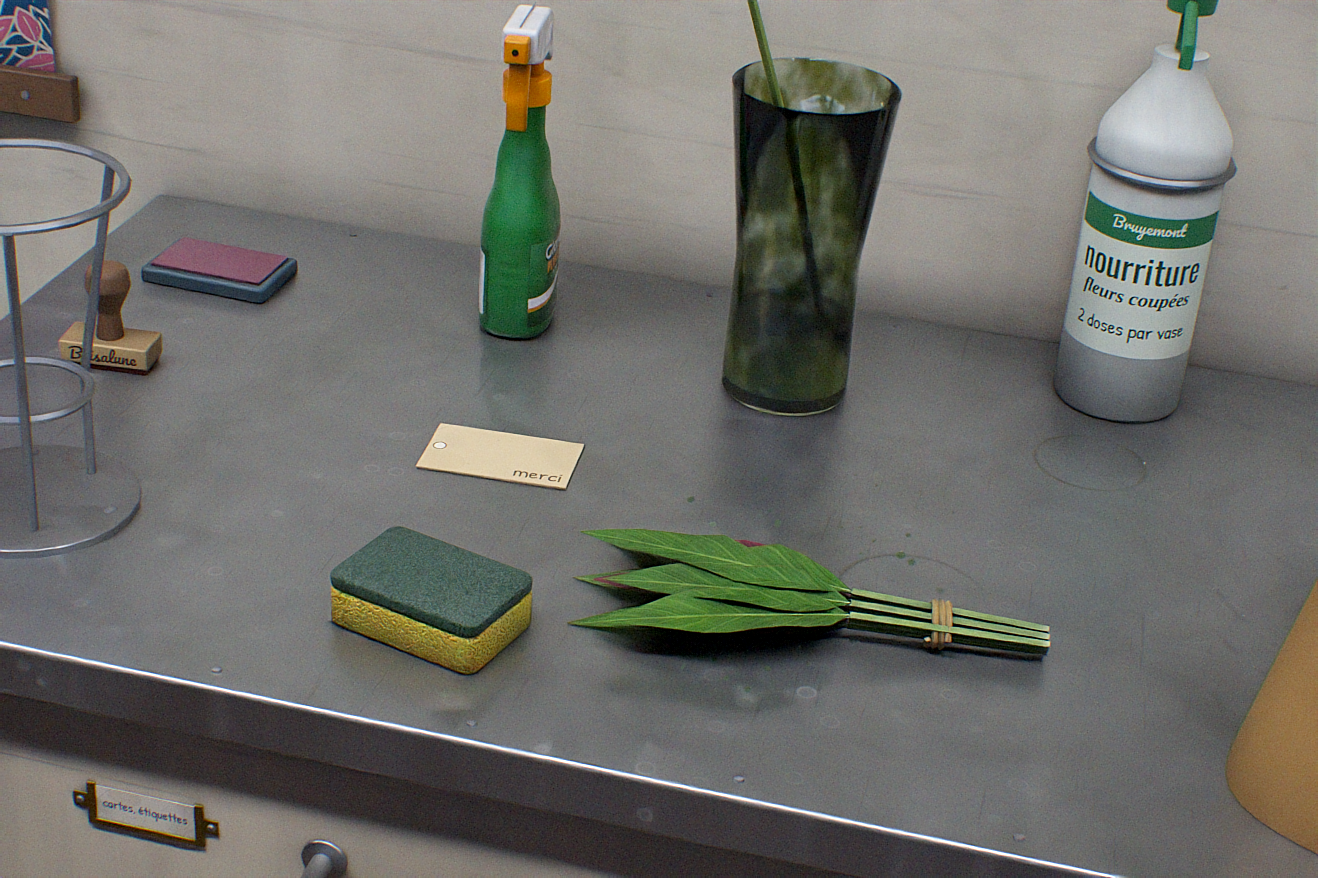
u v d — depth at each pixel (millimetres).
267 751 1121
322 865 1133
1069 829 1037
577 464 1322
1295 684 1033
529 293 1450
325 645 1130
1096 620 1205
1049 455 1376
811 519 1282
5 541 1187
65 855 1193
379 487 1280
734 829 1049
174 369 1396
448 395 1391
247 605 1158
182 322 1458
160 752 1140
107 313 1373
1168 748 1102
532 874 1115
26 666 1114
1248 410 1454
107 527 1208
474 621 1103
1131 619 1209
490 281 1450
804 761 1070
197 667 1104
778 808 1038
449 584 1132
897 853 1031
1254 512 1329
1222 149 1341
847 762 1072
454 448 1324
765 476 1325
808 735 1090
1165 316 1384
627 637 1157
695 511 1281
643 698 1108
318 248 1582
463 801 1104
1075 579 1243
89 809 1170
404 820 1120
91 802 1167
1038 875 1017
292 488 1272
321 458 1306
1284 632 1208
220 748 1128
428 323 1483
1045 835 1031
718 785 1048
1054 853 1020
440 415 1366
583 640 1151
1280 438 1420
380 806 1120
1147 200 1347
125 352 1376
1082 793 1063
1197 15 1294
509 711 1090
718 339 1493
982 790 1059
